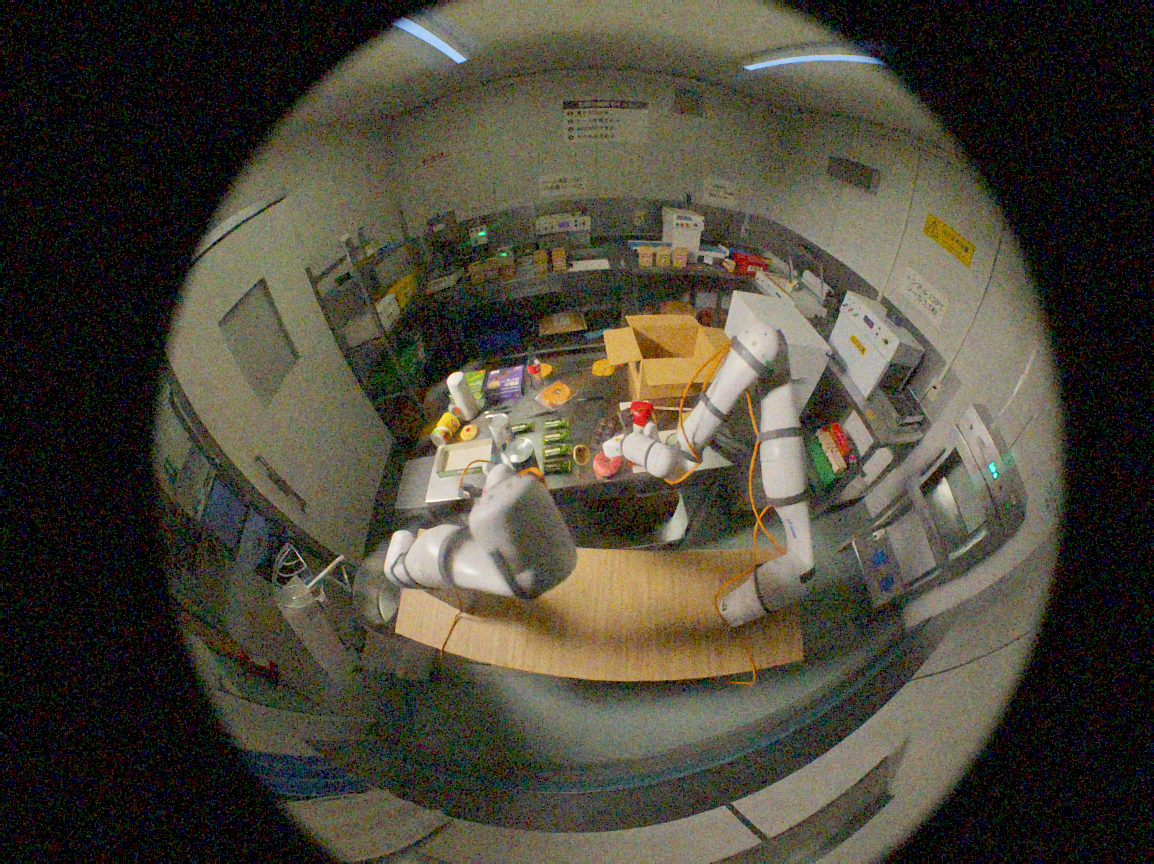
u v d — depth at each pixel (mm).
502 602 733
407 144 1061
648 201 1987
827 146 938
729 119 1273
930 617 848
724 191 1880
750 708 1108
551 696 1196
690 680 1235
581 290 2643
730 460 943
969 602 533
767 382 515
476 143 1307
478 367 2622
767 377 476
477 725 1062
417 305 1785
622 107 1251
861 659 1122
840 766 342
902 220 713
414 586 445
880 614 1259
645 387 1053
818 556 1562
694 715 1124
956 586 703
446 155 1302
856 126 542
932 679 362
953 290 558
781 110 1052
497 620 703
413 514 1343
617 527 1516
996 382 412
